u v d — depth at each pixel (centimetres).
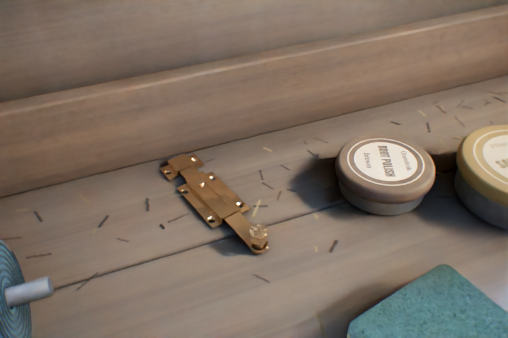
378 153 42.9
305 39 48.5
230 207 41.4
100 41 41.1
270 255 38.0
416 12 51.5
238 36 45.6
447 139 49.6
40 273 37.3
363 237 39.2
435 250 37.9
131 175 46.5
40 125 41.4
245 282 36.0
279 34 47.0
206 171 46.7
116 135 44.7
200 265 37.5
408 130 51.1
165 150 47.8
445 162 46.6
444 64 54.6
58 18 38.8
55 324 33.7
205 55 45.5
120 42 41.8
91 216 42.2
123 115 43.7
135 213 42.3
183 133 47.4
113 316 34.1
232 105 47.4
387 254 37.7
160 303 34.8
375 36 49.2
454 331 28.8
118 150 45.8
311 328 32.8
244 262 37.6
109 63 42.6
